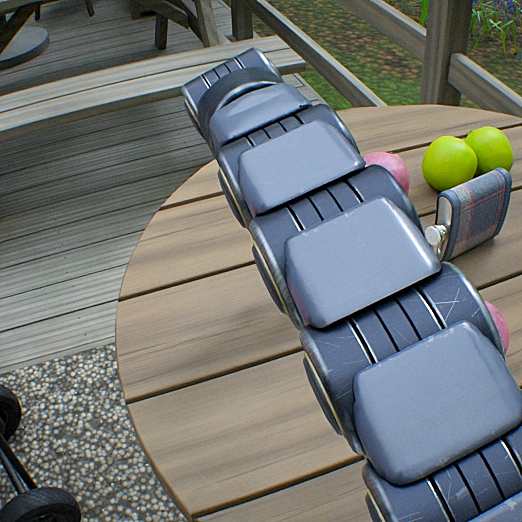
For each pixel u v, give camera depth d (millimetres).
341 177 272
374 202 243
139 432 565
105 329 1873
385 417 201
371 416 203
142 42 3380
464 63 1642
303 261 236
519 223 767
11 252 2134
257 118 306
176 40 3376
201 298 686
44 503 1246
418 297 220
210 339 645
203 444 555
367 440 203
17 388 1712
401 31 1884
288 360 623
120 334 651
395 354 210
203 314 670
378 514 201
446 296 217
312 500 512
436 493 190
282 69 2119
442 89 1758
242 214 294
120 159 2526
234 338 645
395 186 248
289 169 269
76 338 1848
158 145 2591
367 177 254
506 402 196
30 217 2272
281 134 286
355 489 518
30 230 2218
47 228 2226
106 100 1970
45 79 3108
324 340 220
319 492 518
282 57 2158
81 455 1558
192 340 644
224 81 350
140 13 3722
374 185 250
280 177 267
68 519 1324
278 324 658
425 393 202
